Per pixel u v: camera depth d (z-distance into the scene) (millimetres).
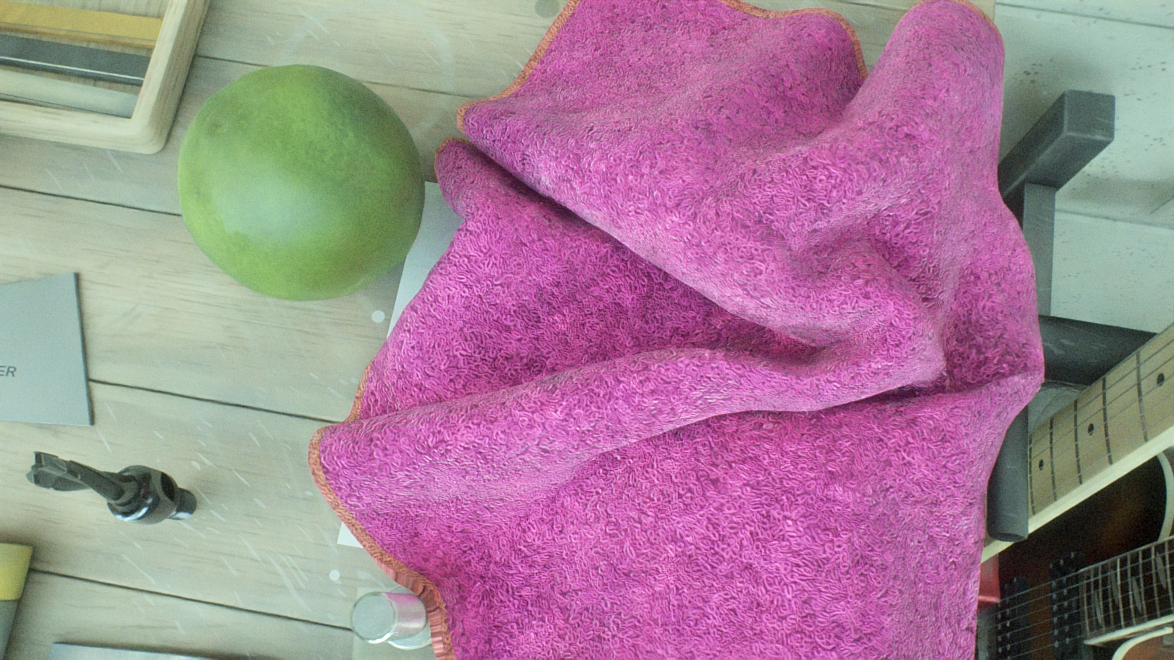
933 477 285
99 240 335
